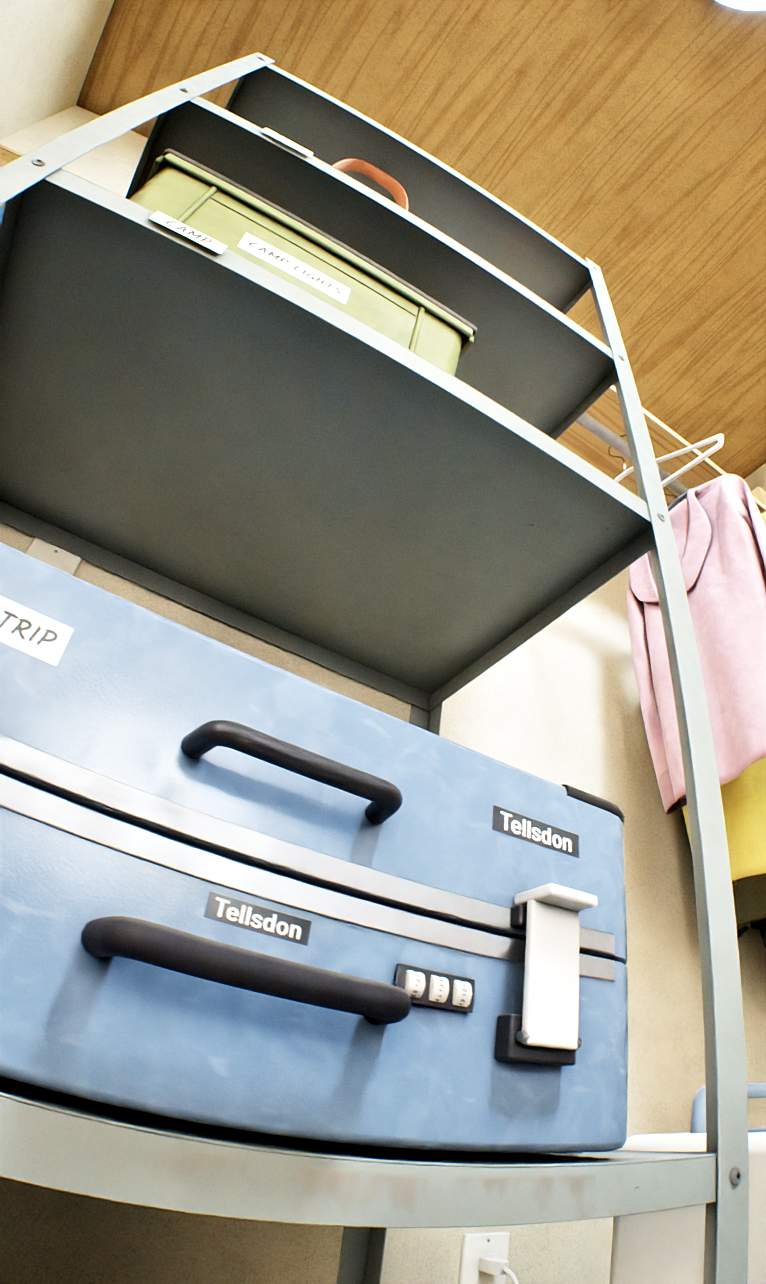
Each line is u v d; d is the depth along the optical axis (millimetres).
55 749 277
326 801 339
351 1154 268
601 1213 291
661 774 1027
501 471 723
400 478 747
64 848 259
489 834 384
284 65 1384
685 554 1160
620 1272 429
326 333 616
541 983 329
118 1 1244
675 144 1432
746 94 1293
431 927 332
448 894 347
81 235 547
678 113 1368
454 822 375
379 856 339
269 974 245
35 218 532
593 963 374
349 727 370
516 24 1261
